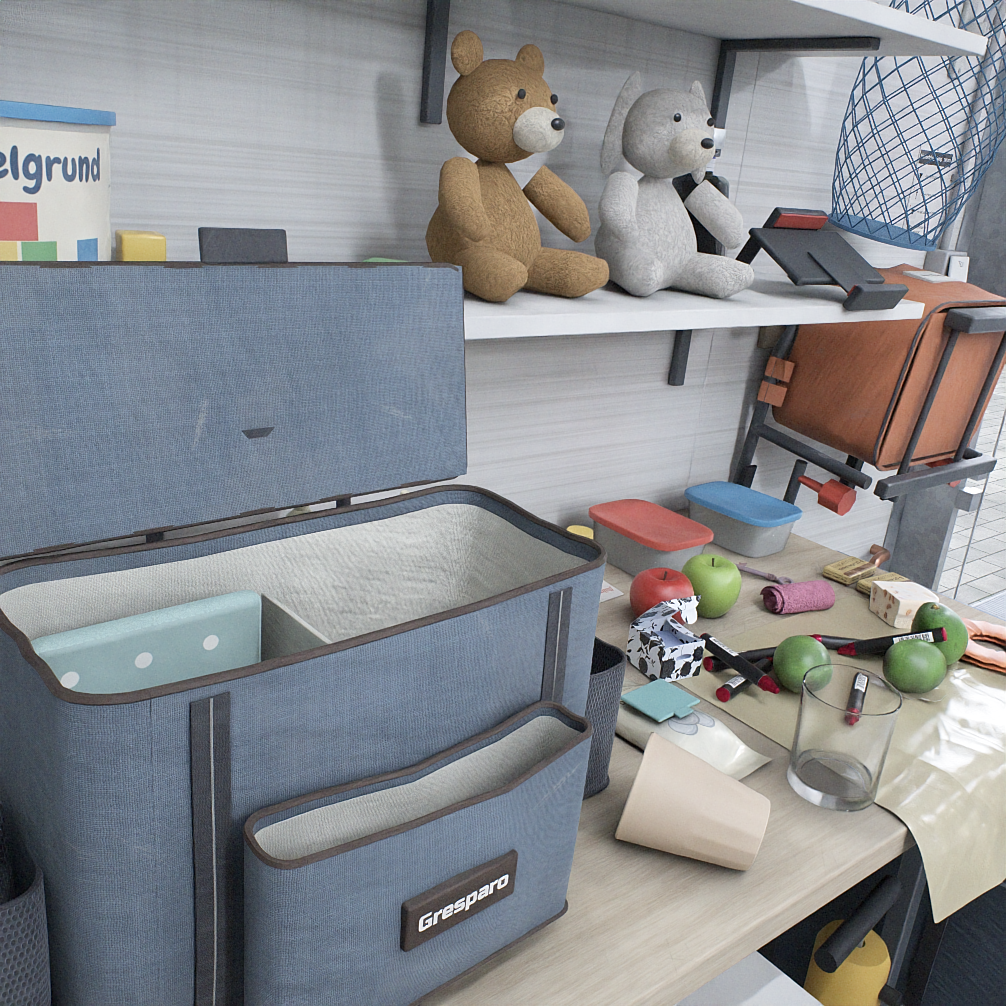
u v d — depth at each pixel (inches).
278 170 37.45
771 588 46.57
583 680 26.70
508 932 23.77
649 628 40.88
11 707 20.18
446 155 41.79
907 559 77.92
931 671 39.14
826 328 55.61
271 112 36.57
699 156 39.79
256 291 24.98
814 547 55.52
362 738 21.53
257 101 36.12
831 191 59.07
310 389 26.35
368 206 40.29
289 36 36.08
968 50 44.72
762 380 58.53
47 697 18.01
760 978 34.58
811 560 53.57
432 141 41.16
